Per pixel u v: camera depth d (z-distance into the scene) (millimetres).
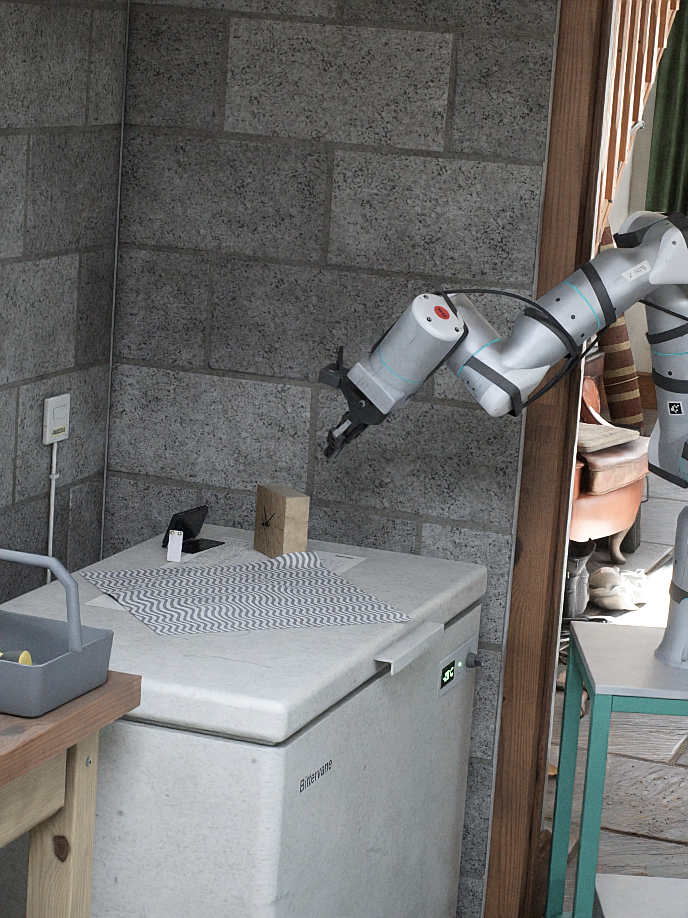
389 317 4255
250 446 4392
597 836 3959
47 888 3215
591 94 4106
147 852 3352
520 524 4257
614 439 7611
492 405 3802
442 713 4023
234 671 3387
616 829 5353
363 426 3940
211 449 4421
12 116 3968
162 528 4484
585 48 4081
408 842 3925
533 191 4124
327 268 4284
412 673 3820
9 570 4173
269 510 4107
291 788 3321
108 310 4428
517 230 4145
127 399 4467
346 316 4284
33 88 4027
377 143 4213
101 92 4279
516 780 4337
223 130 4314
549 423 4209
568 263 4151
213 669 3390
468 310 3837
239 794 3285
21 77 3980
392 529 4317
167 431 4447
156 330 4422
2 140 3945
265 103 4276
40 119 4066
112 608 3693
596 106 4133
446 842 4157
